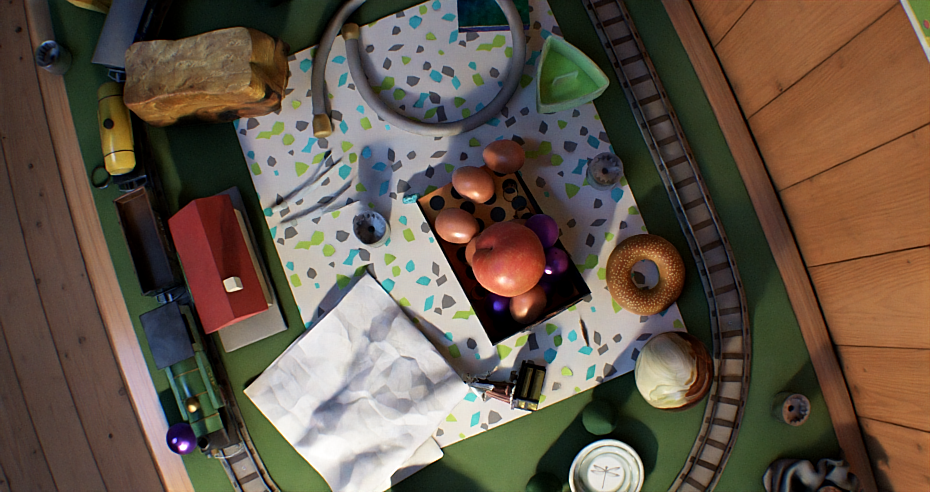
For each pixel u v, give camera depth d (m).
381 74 1.049
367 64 1.051
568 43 1.007
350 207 1.034
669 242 1.031
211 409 0.935
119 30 0.976
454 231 0.971
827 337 1.021
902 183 0.718
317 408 1.010
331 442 0.988
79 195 1.041
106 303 1.027
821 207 0.924
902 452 0.899
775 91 0.928
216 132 1.046
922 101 0.632
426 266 1.027
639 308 0.991
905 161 0.698
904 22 0.611
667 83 1.050
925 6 0.567
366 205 1.034
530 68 1.050
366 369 0.995
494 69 1.050
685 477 0.995
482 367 1.015
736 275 1.023
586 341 1.014
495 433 1.010
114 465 1.712
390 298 1.020
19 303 1.746
